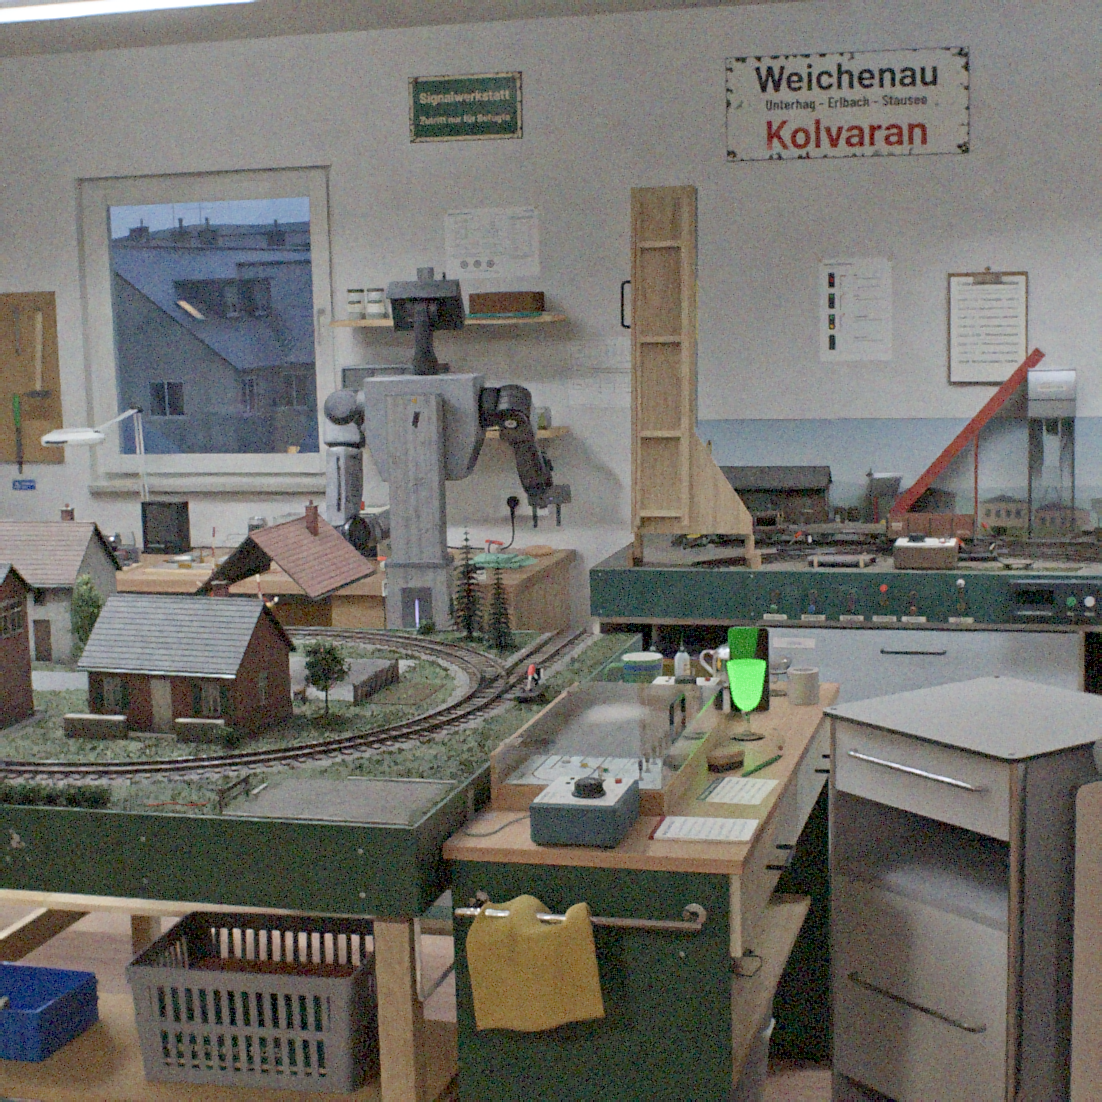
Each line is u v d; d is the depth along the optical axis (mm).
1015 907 2932
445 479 4926
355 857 2721
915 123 5403
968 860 3267
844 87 5441
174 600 3391
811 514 5521
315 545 3761
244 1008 3042
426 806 2812
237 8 5251
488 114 5727
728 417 5672
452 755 3098
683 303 4982
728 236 5596
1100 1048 2932
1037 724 3093
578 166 5684
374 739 3174
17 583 3433
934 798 3062
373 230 5881
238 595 6178
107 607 3425
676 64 5564
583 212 5700
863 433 5568
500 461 5879
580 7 5446
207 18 5422
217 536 6168
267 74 5901
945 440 5509
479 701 3490
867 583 4911
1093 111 5277
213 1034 3024
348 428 5009
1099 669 5490
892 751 3136
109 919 4945
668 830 2807
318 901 2746
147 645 3338
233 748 3194
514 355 5819
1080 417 5400
